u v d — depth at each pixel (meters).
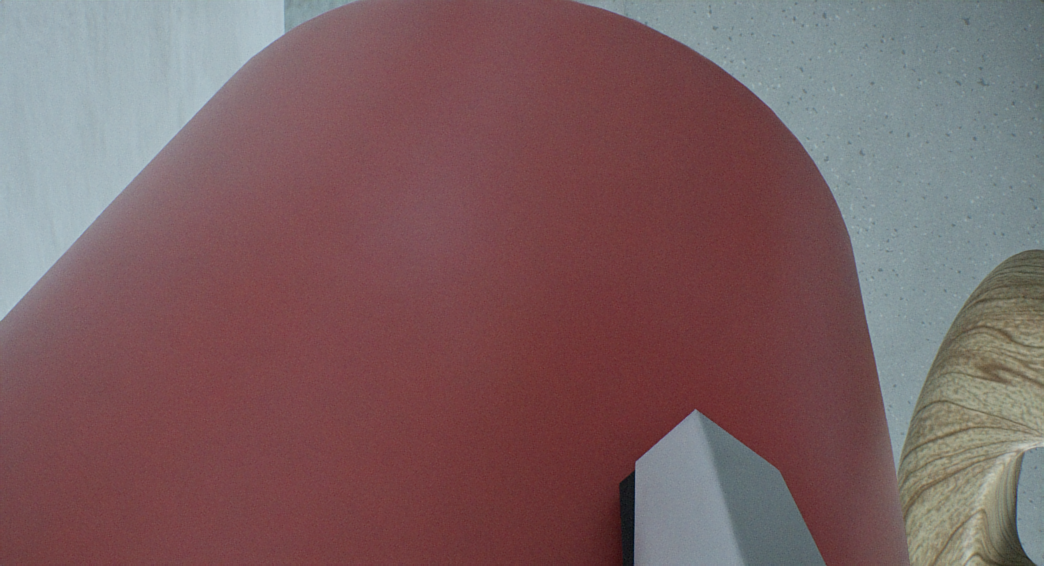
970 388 0.279
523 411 0.093
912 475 0.298
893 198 0.427
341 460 0.087
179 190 0.118
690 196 0.119
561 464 0.090
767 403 0.106
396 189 0.110
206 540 0.081
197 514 0.083
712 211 0.119
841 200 0.439
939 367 0.286
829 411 0.112
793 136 0.143
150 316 0.100
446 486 0.086
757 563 0.072
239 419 0.089
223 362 0.094
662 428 0.097
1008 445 0.280
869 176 0.429
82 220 0.335
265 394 0.091
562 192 0.112
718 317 0.109
